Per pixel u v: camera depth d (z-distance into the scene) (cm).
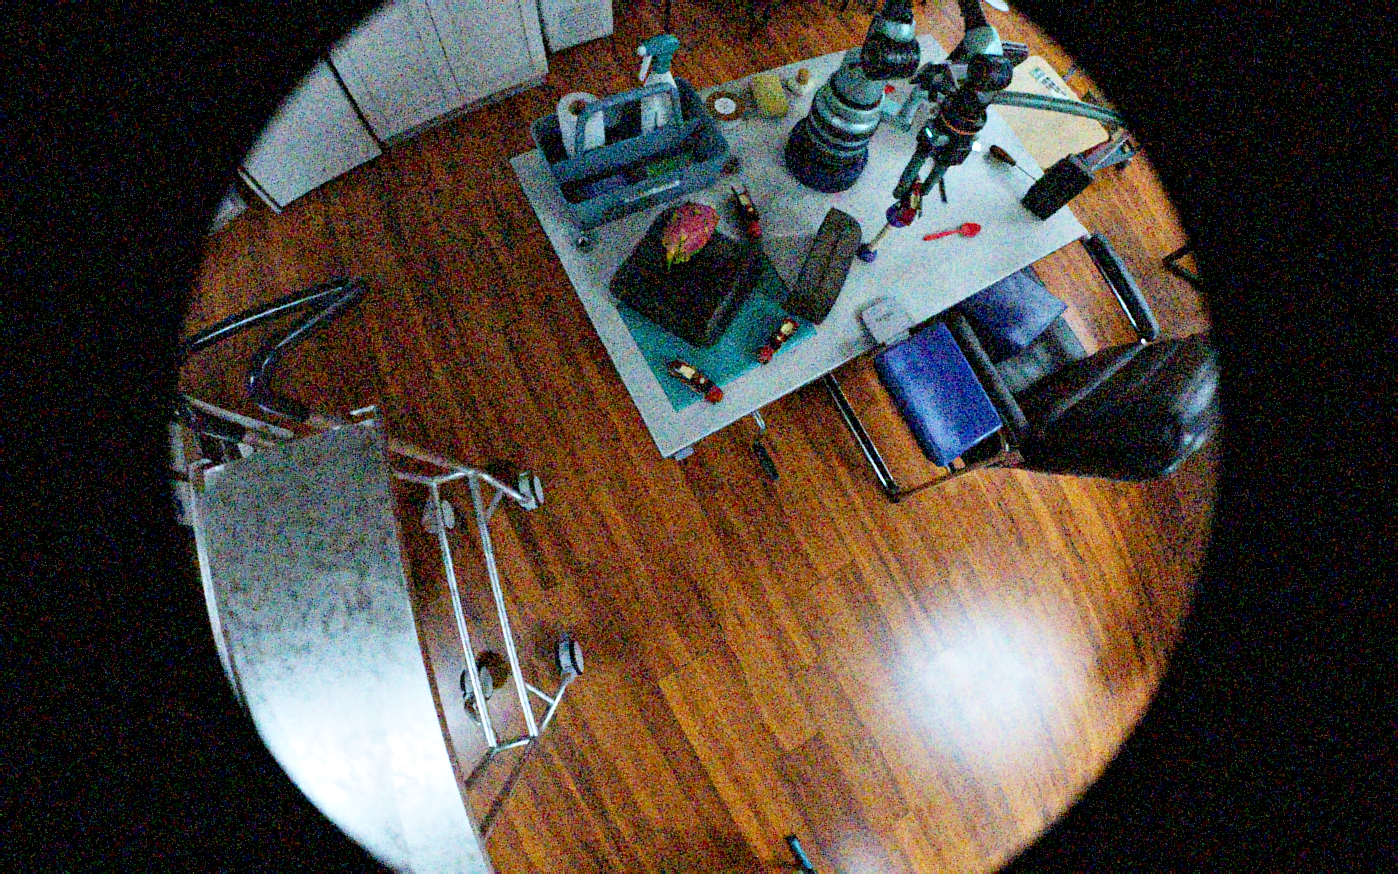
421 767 53.6
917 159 66.4
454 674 136.3
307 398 147.8
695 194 92.5
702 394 83.5
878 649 150.1
